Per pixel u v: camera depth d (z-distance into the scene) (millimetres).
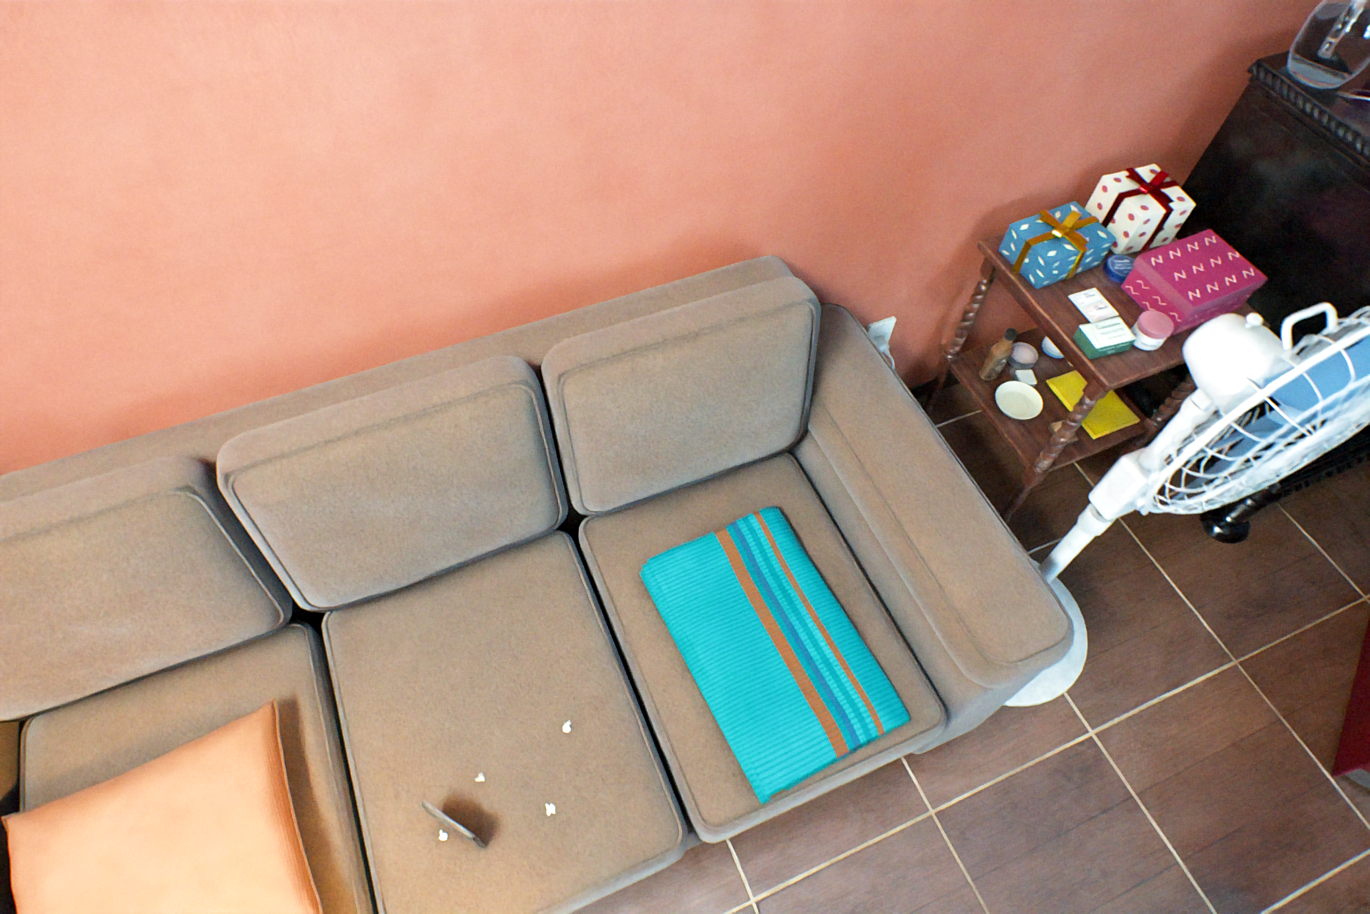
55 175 978
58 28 867
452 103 1106
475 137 1159
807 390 1554
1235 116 1704
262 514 1227
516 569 1562
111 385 1239
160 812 1194
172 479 1156
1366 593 2051
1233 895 1671
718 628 1463
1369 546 2125
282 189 1105
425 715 1397
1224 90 1790
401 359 1435
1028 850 1707
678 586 1501
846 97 1375
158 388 1277
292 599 1556
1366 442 1863
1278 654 1957
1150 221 1726
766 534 1553
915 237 1757
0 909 1224
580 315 1430
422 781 1342
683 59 1195
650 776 1367
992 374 2063
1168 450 1334
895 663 1478
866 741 1377
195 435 1271
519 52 1088
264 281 1204
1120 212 1752
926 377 2284
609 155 1275
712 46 1198
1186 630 1985
